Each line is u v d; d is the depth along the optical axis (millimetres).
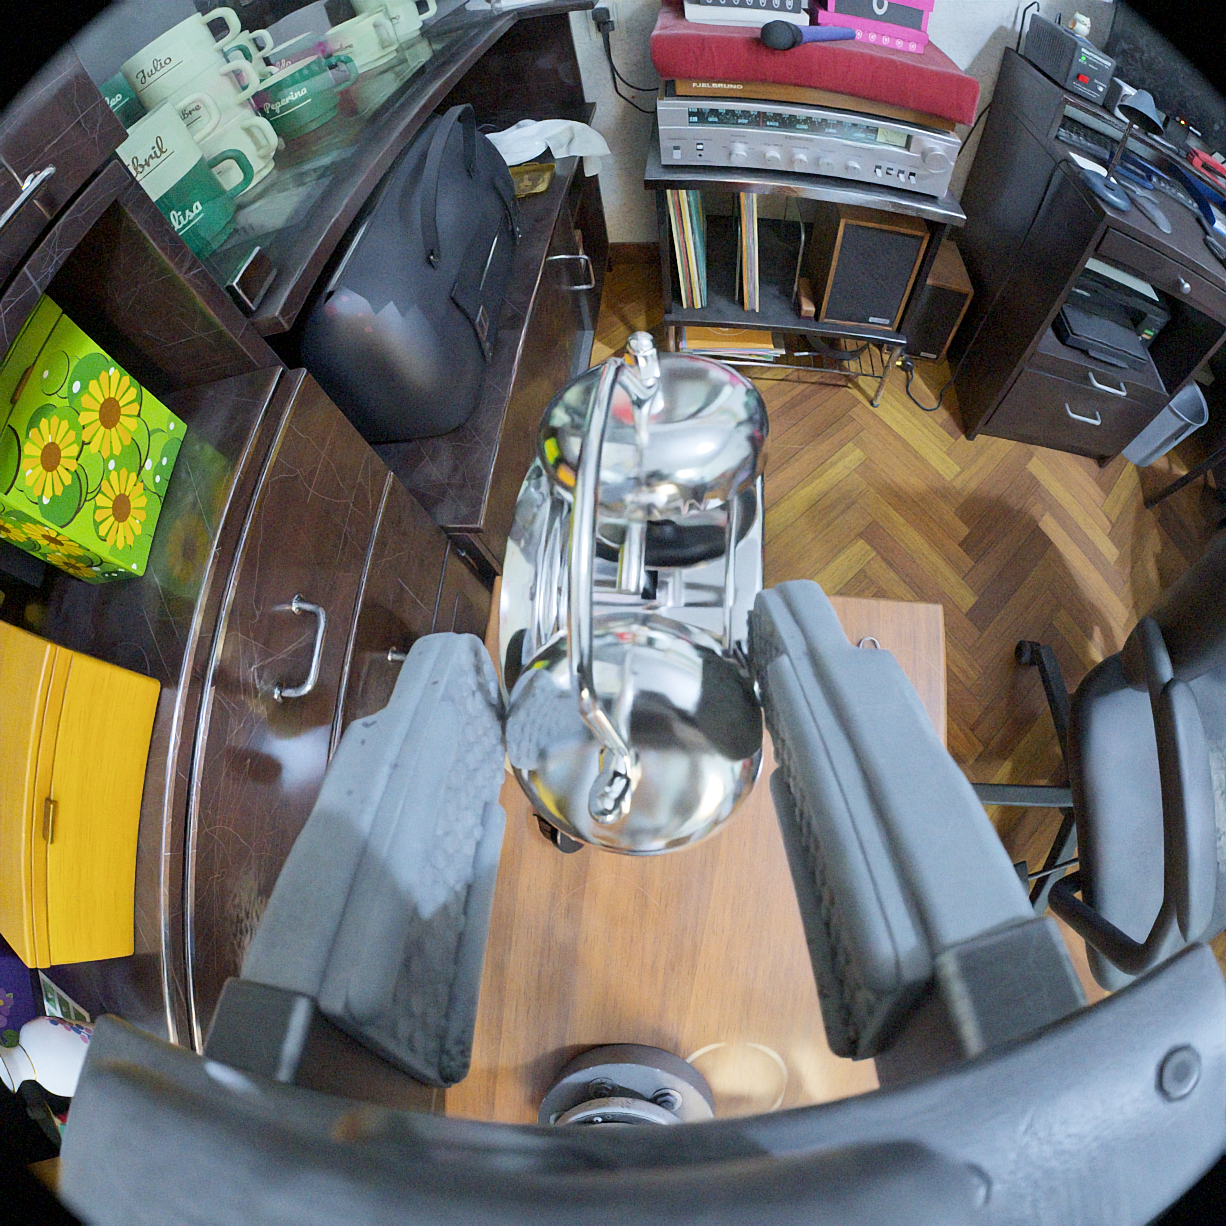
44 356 178
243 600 318
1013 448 1155
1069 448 1121
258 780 334
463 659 94
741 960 453
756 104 577
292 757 373
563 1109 385
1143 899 463
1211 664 335
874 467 1174
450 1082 55
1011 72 544
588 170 906
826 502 1162
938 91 456
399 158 509
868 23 454
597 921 477
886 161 621
